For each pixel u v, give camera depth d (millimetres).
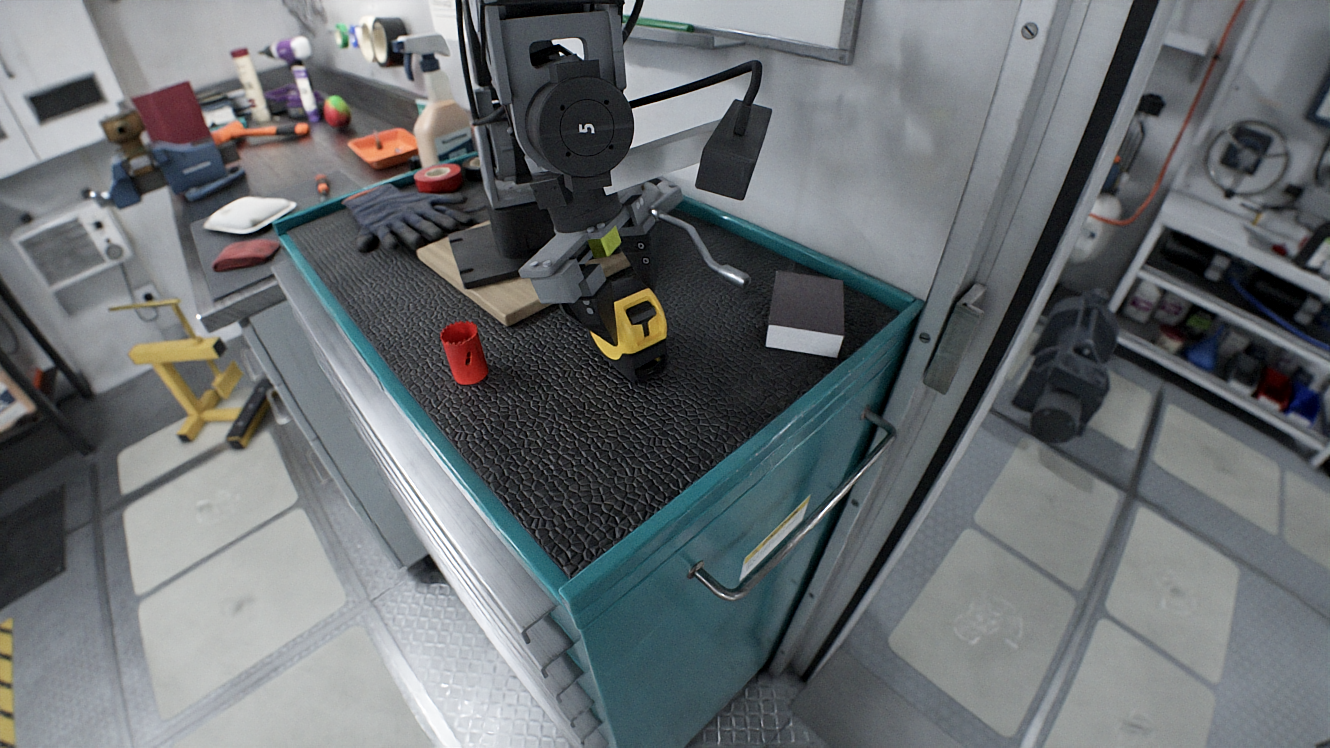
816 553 811
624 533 360
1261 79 1459
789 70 523
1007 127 363
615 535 359
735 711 1131
